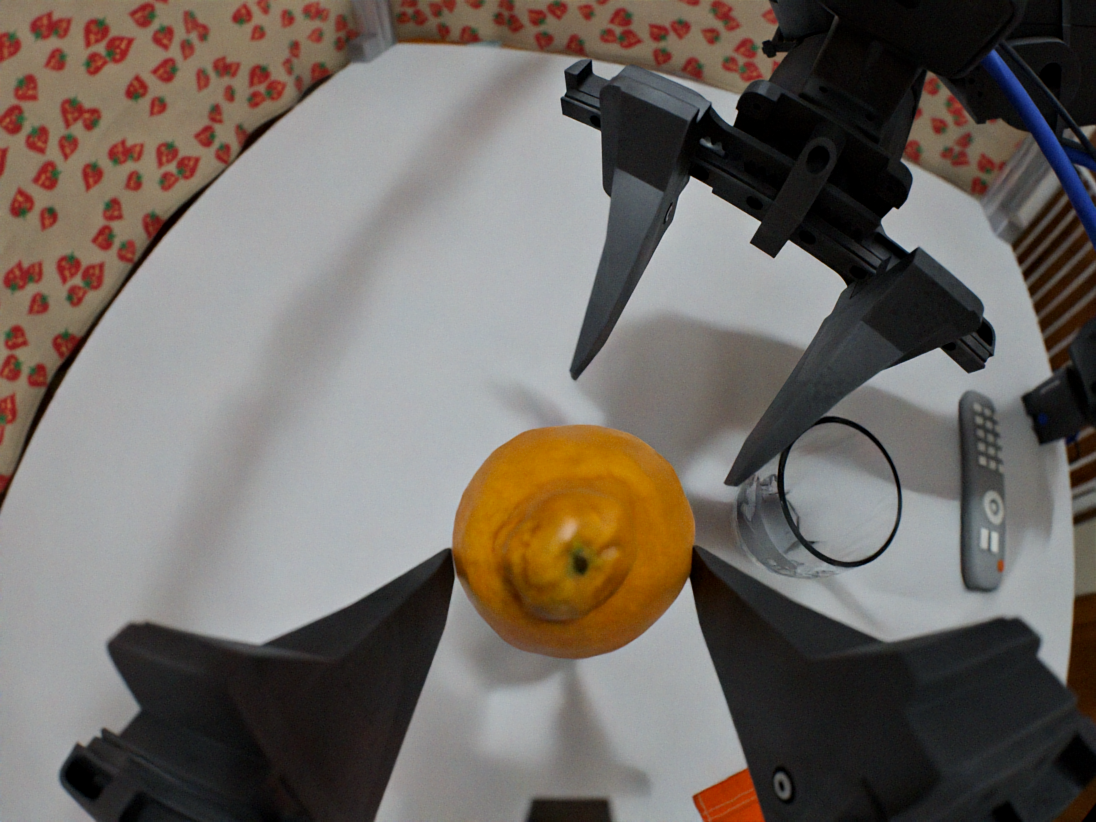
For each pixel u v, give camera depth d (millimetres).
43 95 200
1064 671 174
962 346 105
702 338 319
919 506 256
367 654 73
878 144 98
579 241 362
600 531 85
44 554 236
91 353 327
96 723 182
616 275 119
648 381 304
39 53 175
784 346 316
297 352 319
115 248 348
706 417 292
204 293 351
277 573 247
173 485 270
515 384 304
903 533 249
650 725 208
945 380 302
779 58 429
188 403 301
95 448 282
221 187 426
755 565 247
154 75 300
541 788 193
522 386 303
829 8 79
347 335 324
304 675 56
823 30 112
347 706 65
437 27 562
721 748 199
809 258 359
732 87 495
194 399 302
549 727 210
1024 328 330
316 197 401
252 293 348
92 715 185
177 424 292
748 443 120
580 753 202
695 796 185
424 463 280
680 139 106
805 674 58
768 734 66
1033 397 278
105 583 233
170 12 273
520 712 214
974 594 222
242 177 431
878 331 100
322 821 51
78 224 293
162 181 381
